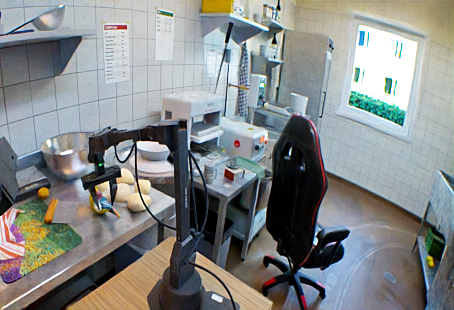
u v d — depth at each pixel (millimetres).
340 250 1678
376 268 2156
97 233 940
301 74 3306
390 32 2515
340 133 3590
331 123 3664
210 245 1902
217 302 758
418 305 1710
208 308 742
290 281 1970
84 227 971
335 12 3029
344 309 1816
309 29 3445
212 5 1848
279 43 3302
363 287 1977
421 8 1971
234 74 2620
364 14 2681
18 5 1070
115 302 848
